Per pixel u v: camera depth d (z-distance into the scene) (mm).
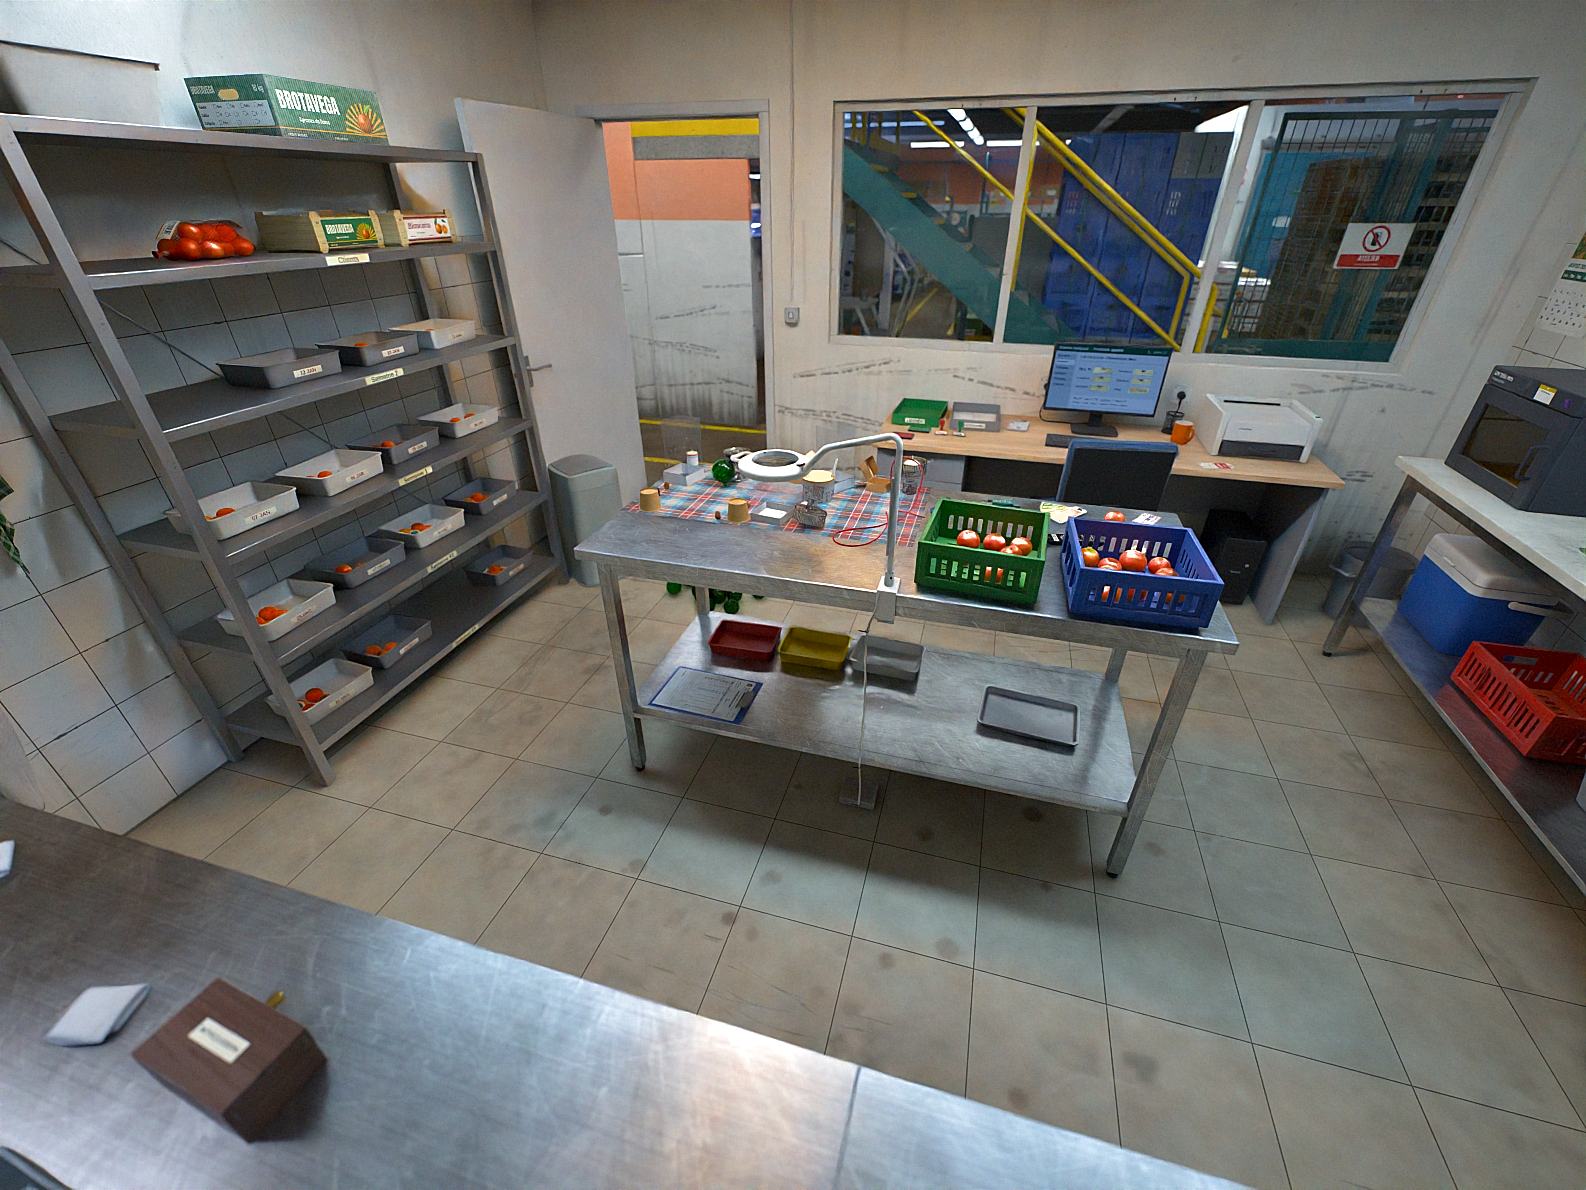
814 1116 725
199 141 1693
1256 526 3474
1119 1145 1443
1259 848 2103
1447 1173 1402
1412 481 2555
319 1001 828
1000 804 2254
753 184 7496
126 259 1918
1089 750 2081
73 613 1944
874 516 2087
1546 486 2077
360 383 2218
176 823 2181
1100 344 3185
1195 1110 1499
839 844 2114
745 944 1830
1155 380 3196
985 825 2178
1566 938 1848
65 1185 674
